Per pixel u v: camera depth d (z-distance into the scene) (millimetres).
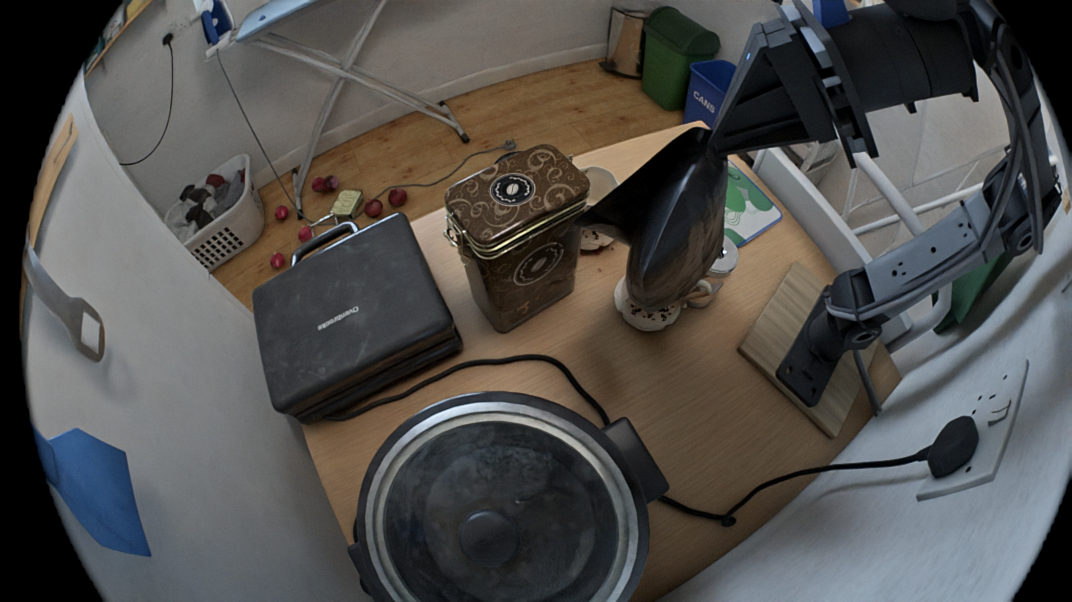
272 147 1487
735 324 544
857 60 140
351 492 433
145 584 97
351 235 473
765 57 185
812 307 545
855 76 147
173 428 235
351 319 425
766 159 621
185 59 814
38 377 56
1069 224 123
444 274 560
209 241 1272
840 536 260
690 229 265
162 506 171
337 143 1699
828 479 415
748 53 190
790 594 229
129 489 124
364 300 435
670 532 430
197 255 1262
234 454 325
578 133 1739
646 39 1627
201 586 161
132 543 98
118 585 63
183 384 279
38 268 58
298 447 497
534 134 1727
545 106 1818
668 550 421
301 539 366
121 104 670
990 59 74
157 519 156
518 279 435
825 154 1240
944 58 100
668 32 1499
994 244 223
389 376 464
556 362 508
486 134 1722
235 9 813
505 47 1739
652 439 478
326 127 1596
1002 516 87
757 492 428
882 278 362
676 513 440
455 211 362
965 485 150
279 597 253
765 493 448
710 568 404
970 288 353
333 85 1279
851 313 388
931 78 117
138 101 751
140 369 212
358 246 465
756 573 311
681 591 383
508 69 1859
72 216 121
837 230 544
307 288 439
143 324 235
